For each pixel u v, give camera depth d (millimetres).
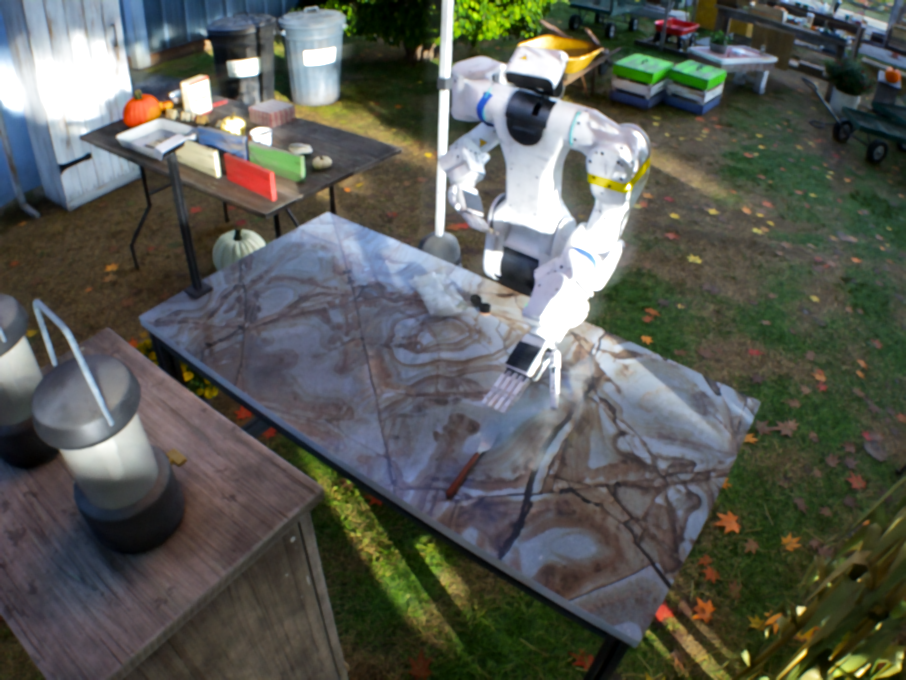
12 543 596
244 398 1414
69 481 672
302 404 1382
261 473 706
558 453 1304
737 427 1374
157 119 2803
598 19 8688
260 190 2259
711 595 1910
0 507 630
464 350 1546
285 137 2722
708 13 9150
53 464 689
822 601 1246
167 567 601
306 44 4875
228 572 606
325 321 1611
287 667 834
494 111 1486
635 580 1074
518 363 1284
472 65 1554
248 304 1655
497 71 1563
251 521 655
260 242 3149
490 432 1343
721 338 2972
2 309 606
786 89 6961
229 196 2266
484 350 1549
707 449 1321
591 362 1530
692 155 4788
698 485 1244
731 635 1795
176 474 696
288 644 809
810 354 2902
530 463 1281
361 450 1289
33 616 534
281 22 4812
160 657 580
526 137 1463
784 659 1713
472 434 1337
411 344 1555
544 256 1658
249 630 710
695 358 2844
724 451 1317
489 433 1341
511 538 1141
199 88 2871
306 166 2478
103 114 3649
